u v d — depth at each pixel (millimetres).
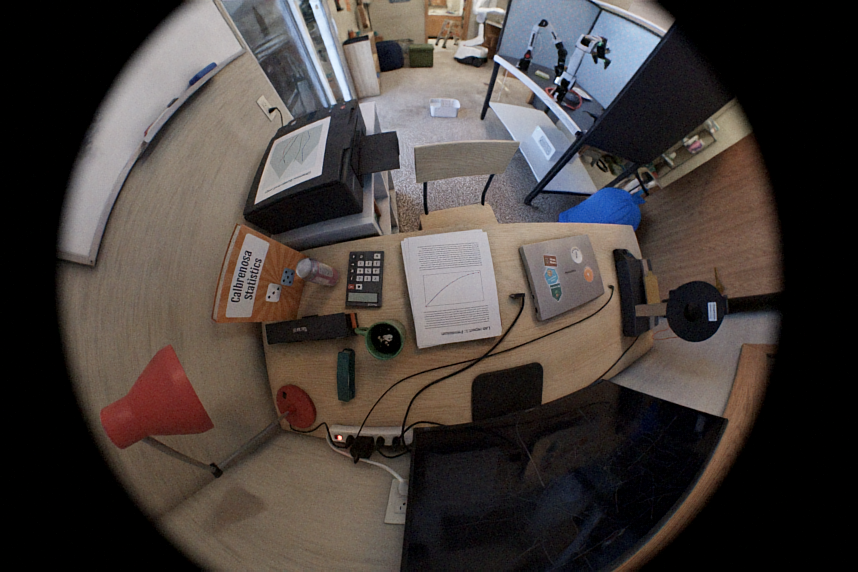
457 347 415
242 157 342
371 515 147
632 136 384
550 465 128
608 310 412
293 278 399
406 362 411
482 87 1696
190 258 217
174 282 172
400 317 431
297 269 322
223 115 212
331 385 400
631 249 448
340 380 360
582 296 402
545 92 595
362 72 1276
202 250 252
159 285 134
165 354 67
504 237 462
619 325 399
